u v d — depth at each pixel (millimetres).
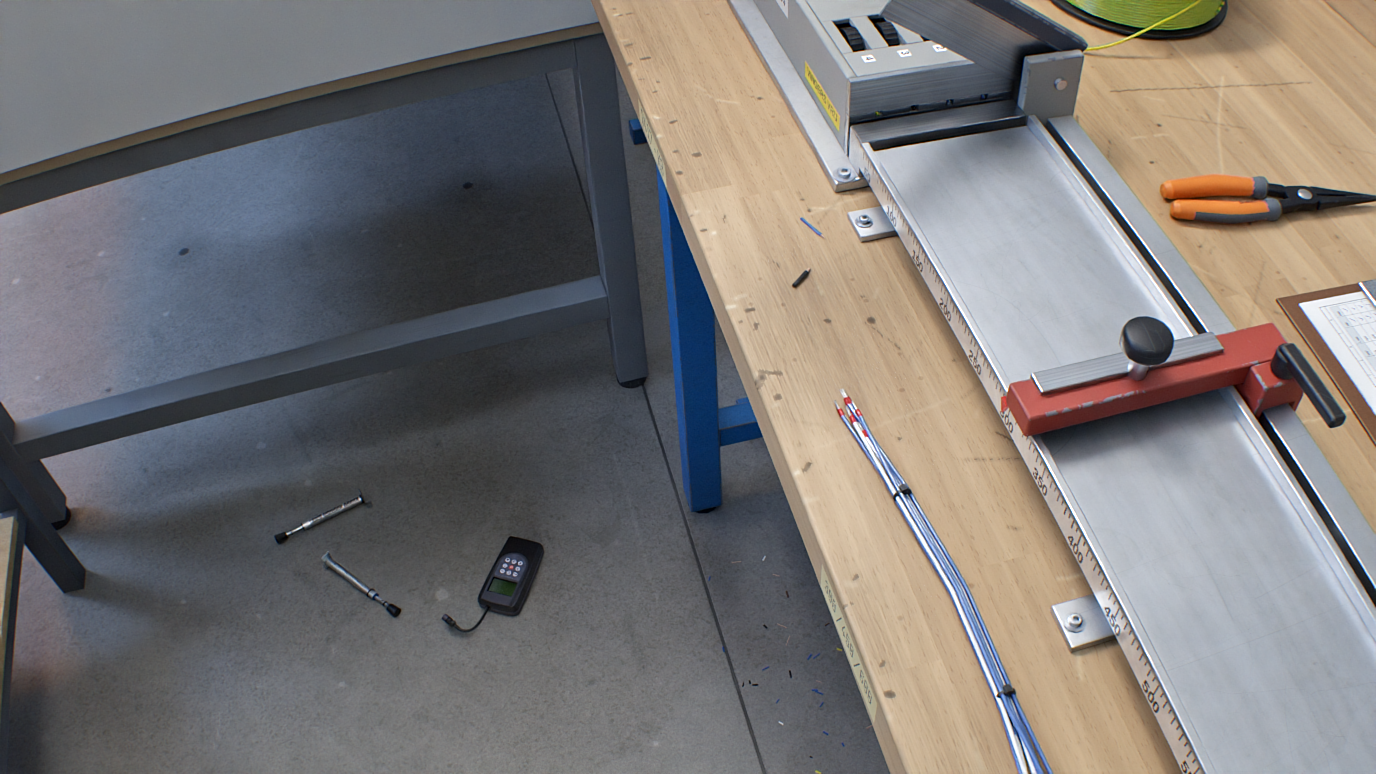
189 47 1309
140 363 2121
